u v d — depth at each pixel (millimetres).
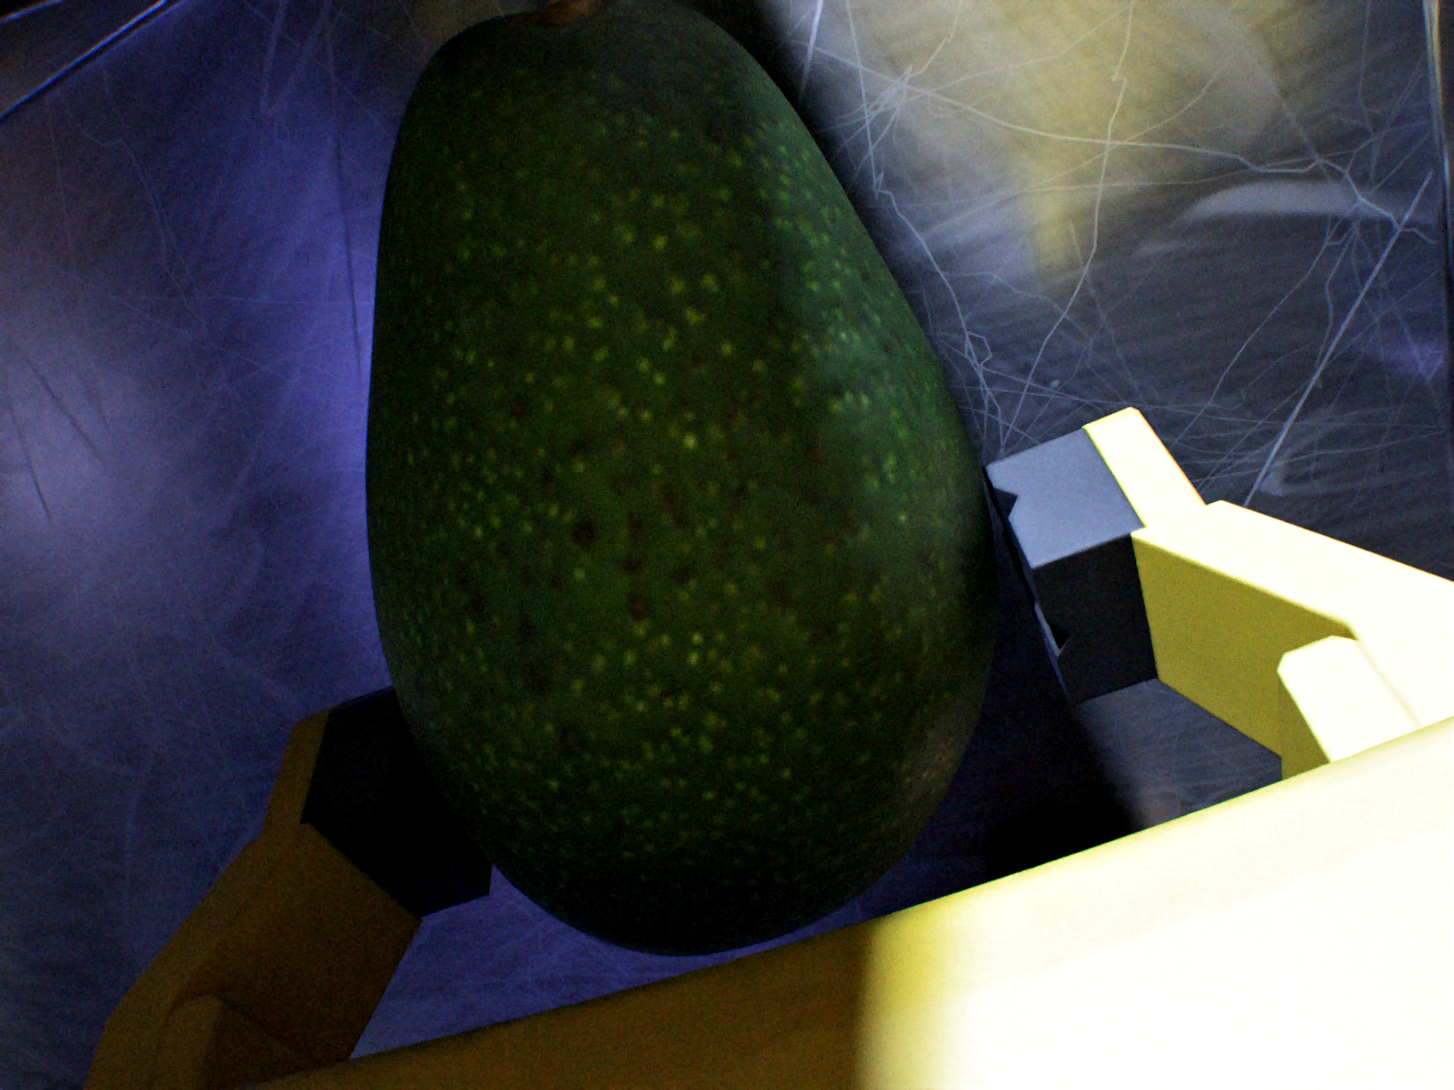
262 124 105
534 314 71
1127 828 164
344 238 113
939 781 87
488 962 212
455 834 100
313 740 101
